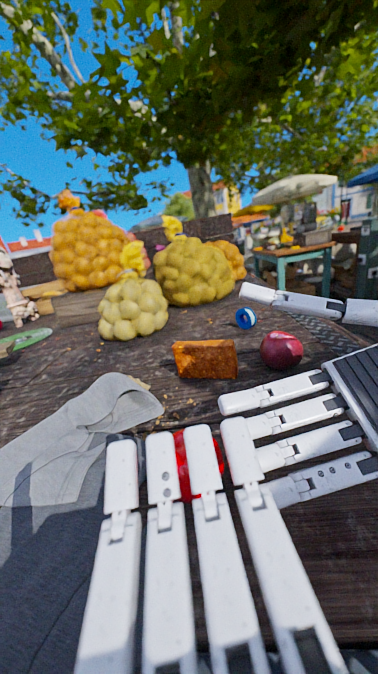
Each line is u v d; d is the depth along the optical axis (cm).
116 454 11.0
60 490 21.1
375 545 15.0
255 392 16.9
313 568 14.5
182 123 243.6
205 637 12.8
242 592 7.3
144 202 624.6
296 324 50.1
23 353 67.2
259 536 8.5
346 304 18.4
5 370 56.8
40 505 20.7
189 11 154.8
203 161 375.2
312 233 223.7
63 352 61.2
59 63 349.0
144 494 21.0
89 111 246.6
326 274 236.6
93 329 77.3
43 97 321.6
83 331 77.3
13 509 21.0
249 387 32.8
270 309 62.6
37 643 13.5
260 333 49.2
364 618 12.4
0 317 127.3
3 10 295.9
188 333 57.2
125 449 11.1
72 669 12.5
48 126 643.1
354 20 166.2
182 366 37.1
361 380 15.1
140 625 13.5
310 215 224.7
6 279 99.5
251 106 238.3
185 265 73.8
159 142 286.9
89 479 21.1
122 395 31.6
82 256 75.5
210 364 35.2
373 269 195.6
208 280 76.6
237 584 7.4
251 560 15.4
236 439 11.1
